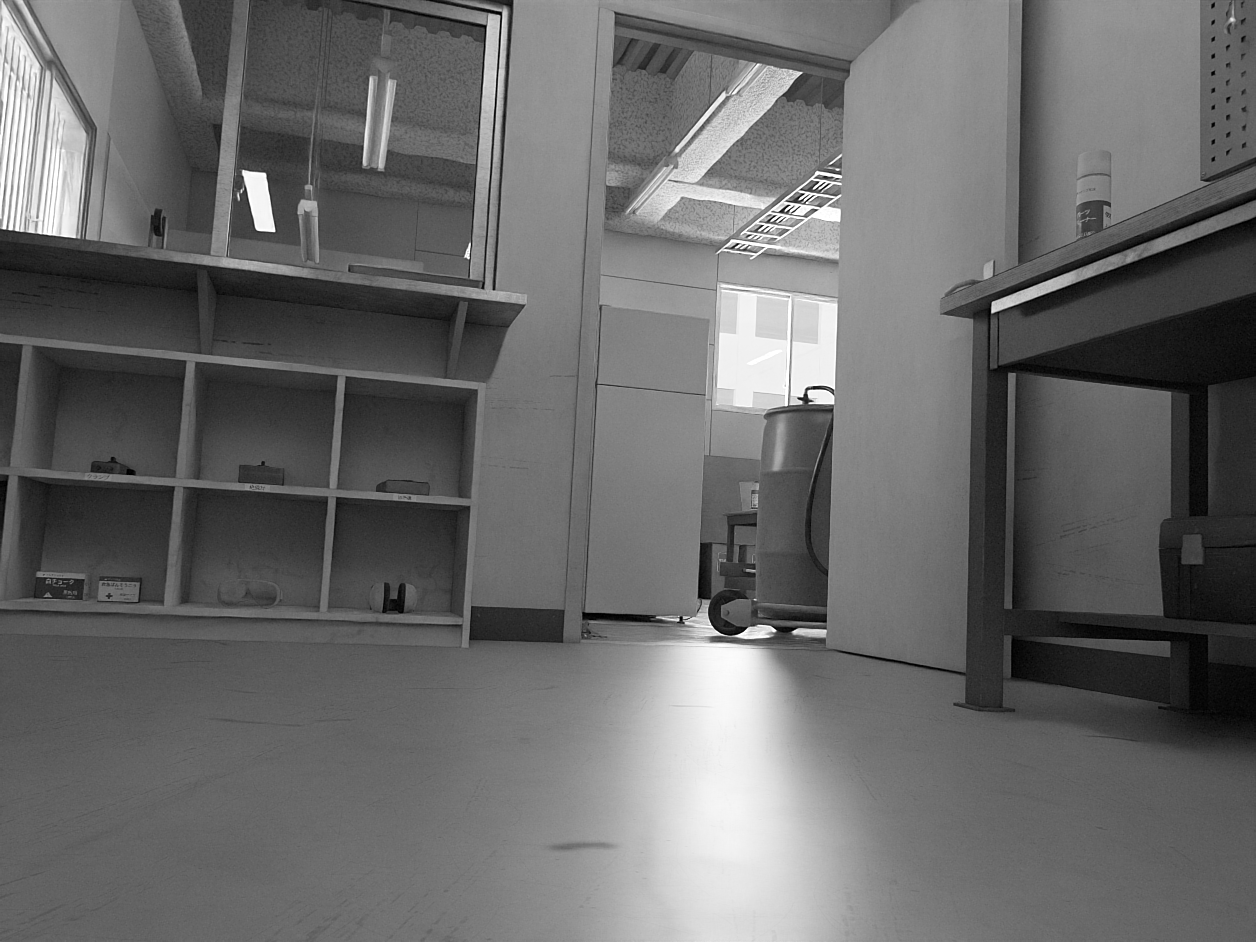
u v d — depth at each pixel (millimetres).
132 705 1448
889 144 3265
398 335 3066
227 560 2881
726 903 702
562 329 3210
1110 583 2404
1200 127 2222
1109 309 1670
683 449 4835
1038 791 1157
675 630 4193
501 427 3132
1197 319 1582
